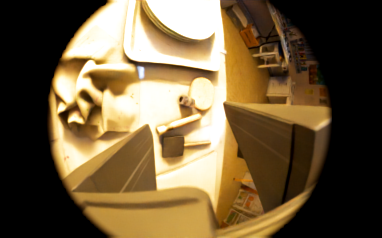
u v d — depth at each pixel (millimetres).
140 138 79
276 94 2464
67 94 129
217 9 354
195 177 346
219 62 346
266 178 51
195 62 290
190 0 247
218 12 358
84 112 147
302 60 1841
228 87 1641
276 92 2526
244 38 1828
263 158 52
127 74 201
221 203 1958
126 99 218
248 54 2011
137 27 202
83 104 145
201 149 363
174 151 288
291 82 2425
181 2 232
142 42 217
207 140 375
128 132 229
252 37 1720
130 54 193
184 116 312
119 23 180
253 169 66
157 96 261
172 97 284
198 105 325
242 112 64
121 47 194
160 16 196
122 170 51
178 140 292
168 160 294
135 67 214
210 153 385
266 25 1752
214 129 390
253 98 2214
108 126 190
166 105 277
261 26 1836
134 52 204
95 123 176
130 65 203
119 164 51
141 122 245
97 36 159
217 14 356
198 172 351
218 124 400
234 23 1683
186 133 321
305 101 2348
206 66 314
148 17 211
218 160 425
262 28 1866
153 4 180
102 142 196
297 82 2533
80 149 168
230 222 2249
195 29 268
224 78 399
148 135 93
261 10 1516
